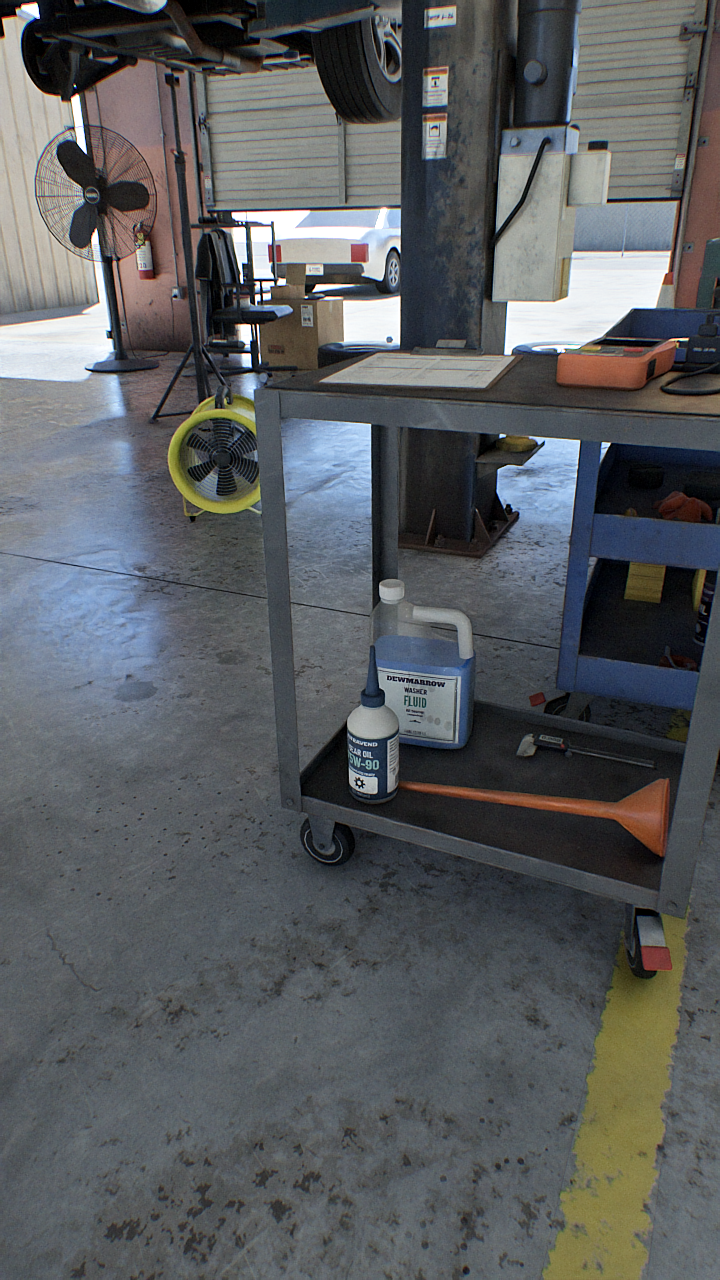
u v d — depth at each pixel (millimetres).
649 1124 1021
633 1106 1042
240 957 1267
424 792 1391
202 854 1478
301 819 1562
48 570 2741
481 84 2312
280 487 1132
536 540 2931
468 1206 939
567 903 1357
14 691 2017
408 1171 975
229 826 1546
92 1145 1009
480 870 1430
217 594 2538
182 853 1481
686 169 5500
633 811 1233
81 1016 1176
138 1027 1158
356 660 2135
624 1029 1142
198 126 6781
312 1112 1042
